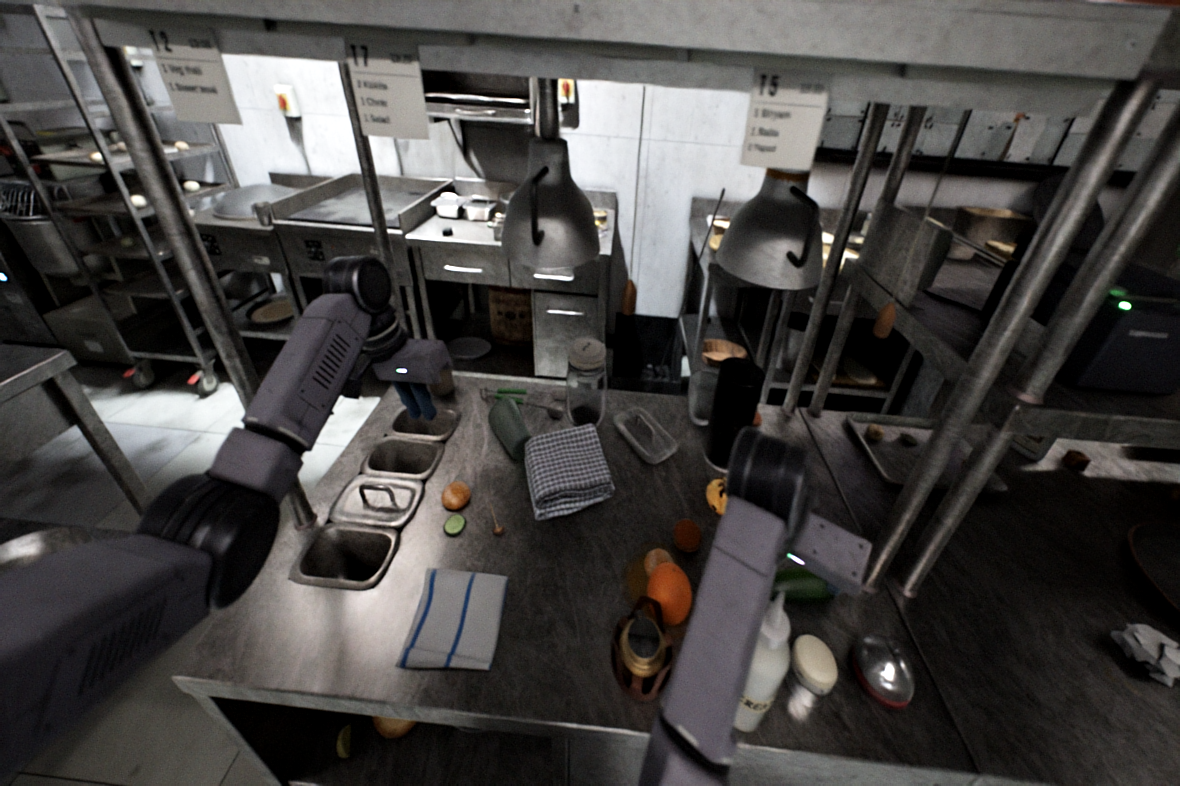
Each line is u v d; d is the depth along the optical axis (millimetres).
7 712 226
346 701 570
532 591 698
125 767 1166
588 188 2524
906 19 337
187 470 1973
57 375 1138
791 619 686
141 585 305
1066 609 726
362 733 834
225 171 2434
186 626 370
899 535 665
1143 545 835
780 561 370
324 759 800
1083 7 326
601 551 762
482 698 577
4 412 1061
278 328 2377
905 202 2455
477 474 886
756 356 2224
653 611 647
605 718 567
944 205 2448
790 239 575
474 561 733
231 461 436
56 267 2208
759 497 377
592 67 385
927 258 698
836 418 1102
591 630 655
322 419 520
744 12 342
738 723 557
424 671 598
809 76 375
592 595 698
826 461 976
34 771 1149
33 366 1082
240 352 603
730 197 2509
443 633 631
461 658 608
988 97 375
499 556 743
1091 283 468
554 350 2275
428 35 372
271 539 463
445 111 2013
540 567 731
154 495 1856
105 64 432
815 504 385
